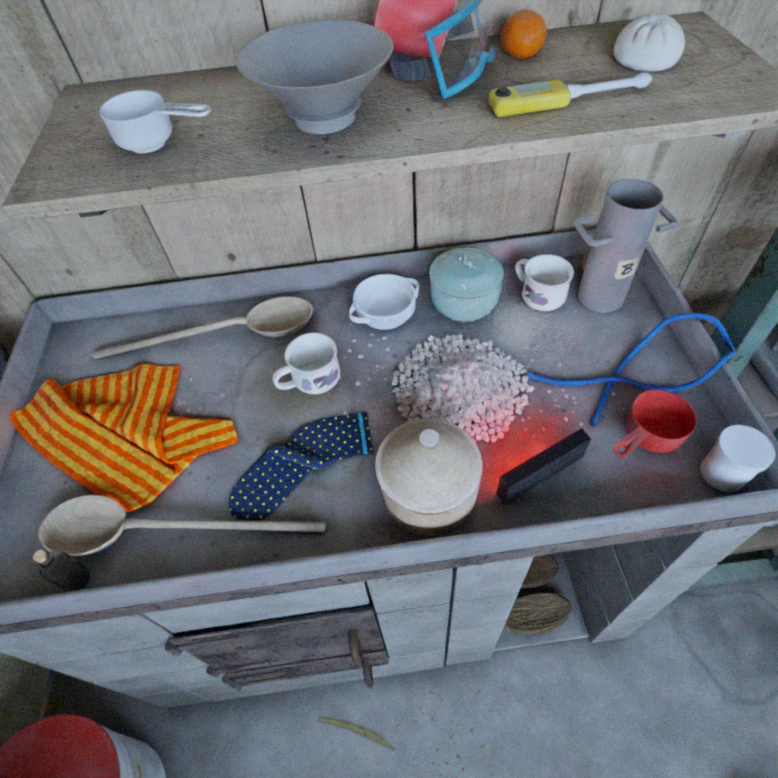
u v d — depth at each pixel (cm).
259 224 106.6
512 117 69.5
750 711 137.6
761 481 84.7
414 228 138.0
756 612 151.3
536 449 90.3
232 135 70.8
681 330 101.6
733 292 140.1
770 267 93.4
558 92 68.4
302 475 89.3
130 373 104.5
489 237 116.2
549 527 76.1
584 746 135.2
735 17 87.5
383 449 80.5
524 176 105.6
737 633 148.5
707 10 86.1
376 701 143.6
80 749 113.9
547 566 155.4
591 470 87.5
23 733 116.3
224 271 114.5
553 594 150.2
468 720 139.9
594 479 86.5
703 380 92.1
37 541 85.5
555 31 84.3
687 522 80.6
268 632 94.9
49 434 96.5
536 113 69.7
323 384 96.8
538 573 154.8
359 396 98.9
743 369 115.0
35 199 64.4
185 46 81.0
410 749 136.9
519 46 76.6
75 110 77.6
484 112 70.6
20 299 113.5
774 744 133.3
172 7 77.0
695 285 136.2
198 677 120.1
